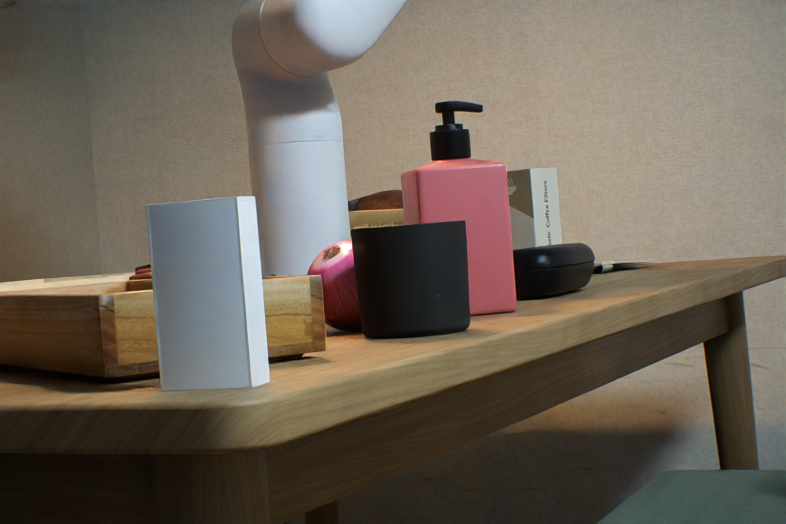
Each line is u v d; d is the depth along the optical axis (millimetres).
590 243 2310
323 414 767
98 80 2730
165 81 2661
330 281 1115
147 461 821
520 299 1393
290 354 905
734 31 2187
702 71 2213
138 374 862
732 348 1890
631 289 1414
